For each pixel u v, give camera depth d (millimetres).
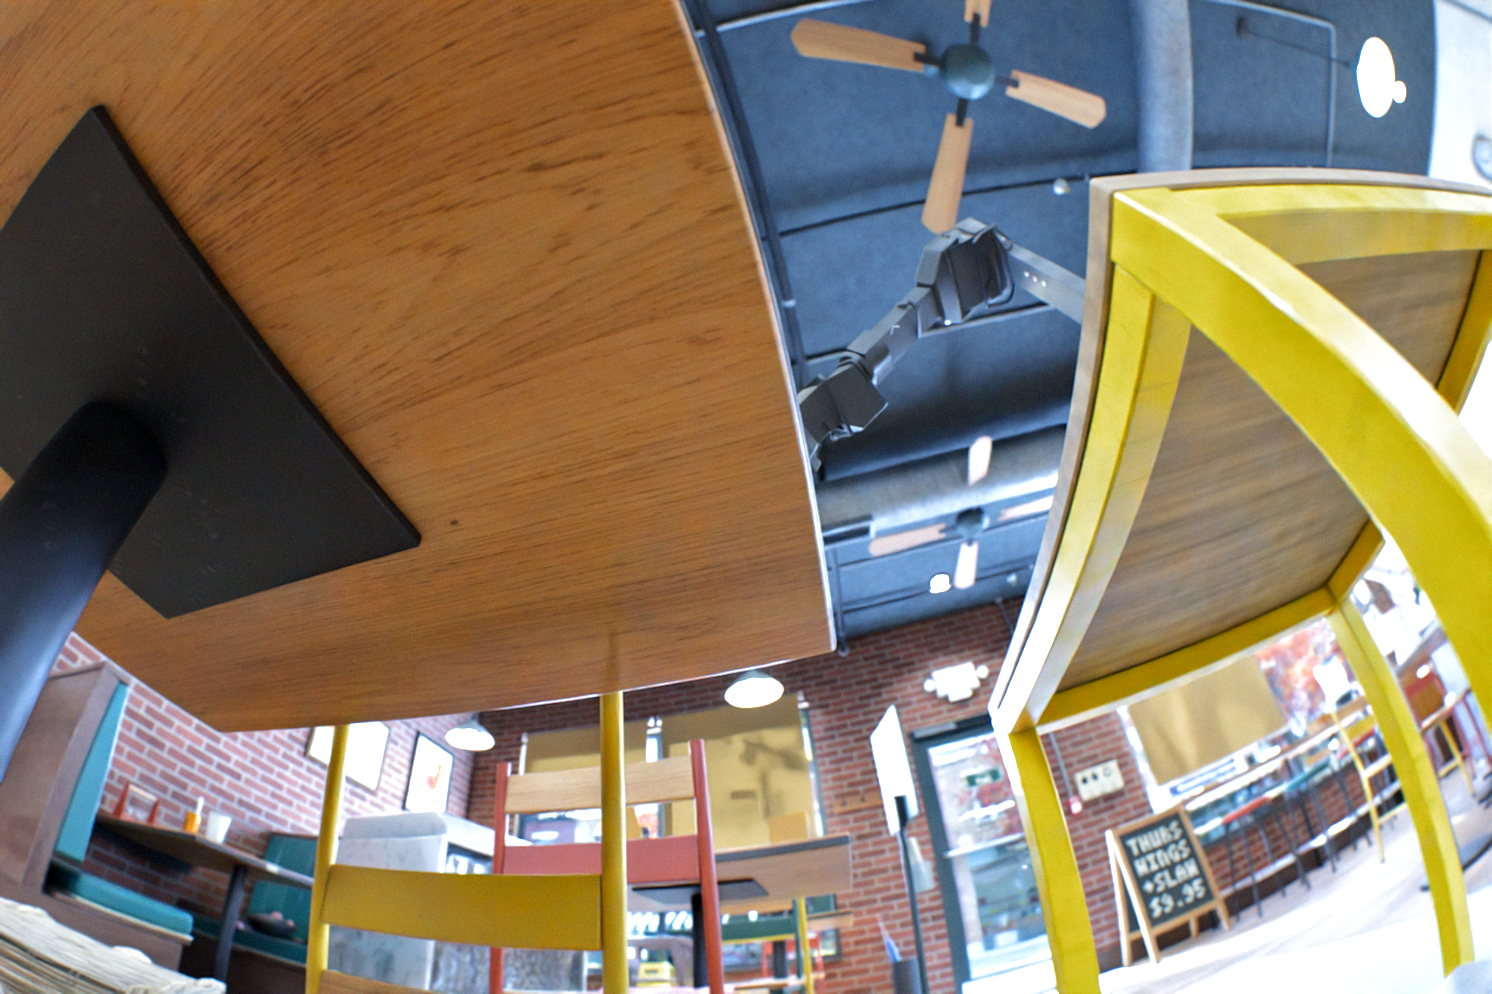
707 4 1508
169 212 194
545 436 296
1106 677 406
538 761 4797
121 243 194
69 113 149
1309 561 290
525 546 359
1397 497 54
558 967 1666
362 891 505
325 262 224
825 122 1888
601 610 406
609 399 279
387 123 182
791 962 3136
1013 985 2448
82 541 228
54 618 207
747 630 422
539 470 313
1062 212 1985
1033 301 2349
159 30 135
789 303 2385
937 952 2776
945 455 2882
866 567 3882
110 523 250
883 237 2229
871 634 4494
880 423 2985
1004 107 1699
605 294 239
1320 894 1046
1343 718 1241
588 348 258
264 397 264
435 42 160
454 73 169
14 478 303
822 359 2696
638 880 758
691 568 371
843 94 1792
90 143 156
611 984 387
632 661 457
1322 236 100
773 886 1321
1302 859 1730
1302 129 1162
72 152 157
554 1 150
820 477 3132
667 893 1300
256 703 564
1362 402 62
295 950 1795
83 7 115
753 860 1043
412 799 4122
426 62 165
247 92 164
